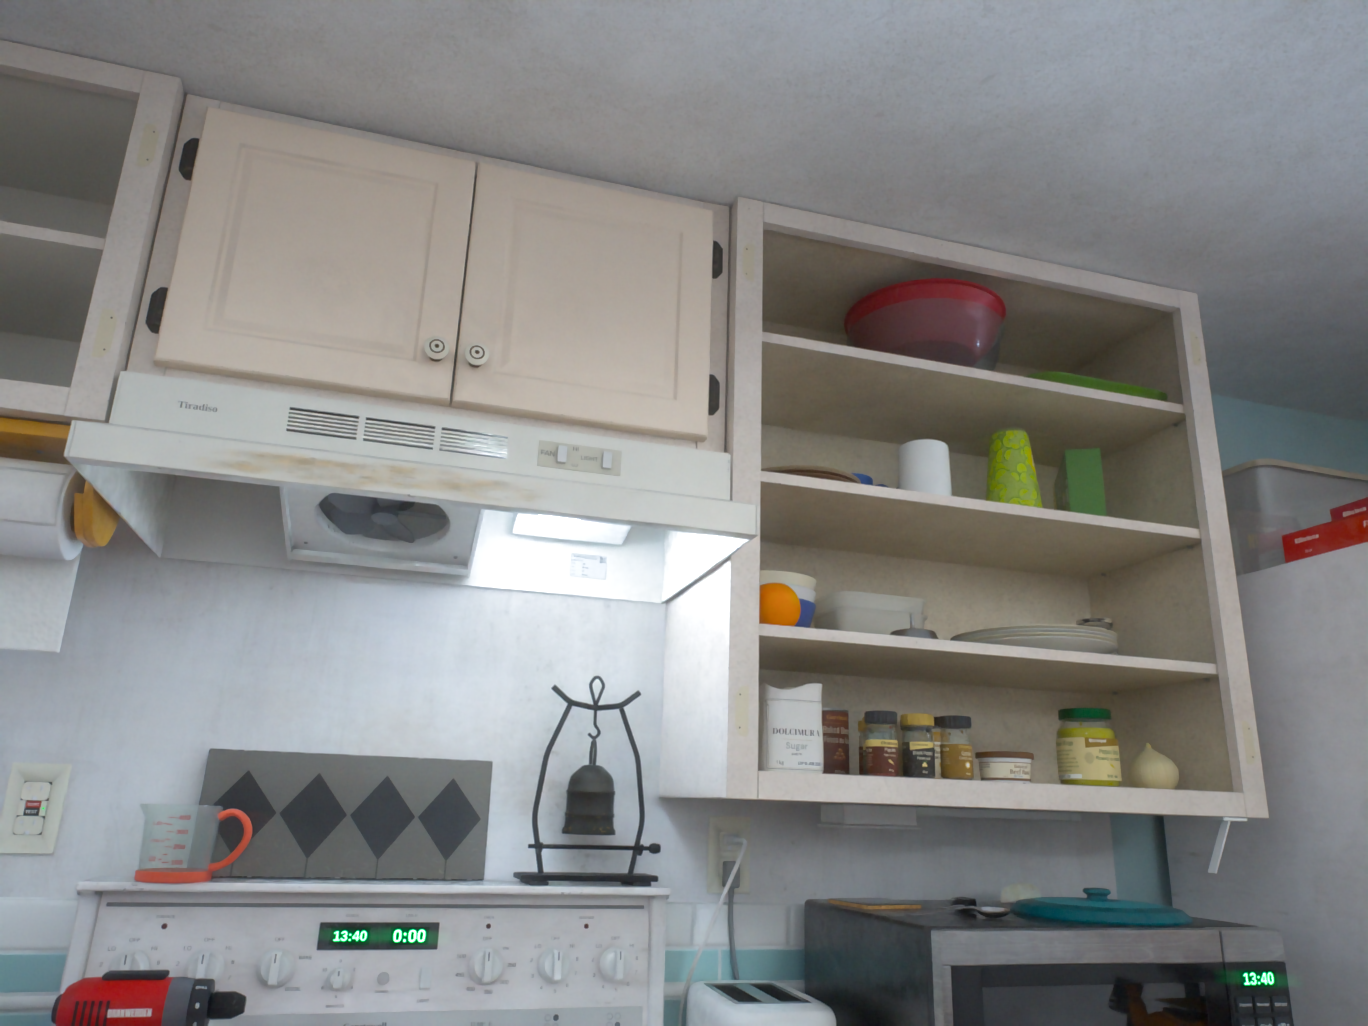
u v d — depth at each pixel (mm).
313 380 1213
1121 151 1343
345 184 1296
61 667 1327
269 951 1241
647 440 1344
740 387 1375
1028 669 1522
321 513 1348
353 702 1423
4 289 1295
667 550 1594
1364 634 1404
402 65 1230
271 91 1282
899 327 1609
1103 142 1327
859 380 1551
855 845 1584
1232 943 1239
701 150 1370
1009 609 1785
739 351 1391
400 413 1215
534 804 1394
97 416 1118
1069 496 1602
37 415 1111
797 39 1168
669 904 1465
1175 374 1695
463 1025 1278
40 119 1323
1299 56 1169
